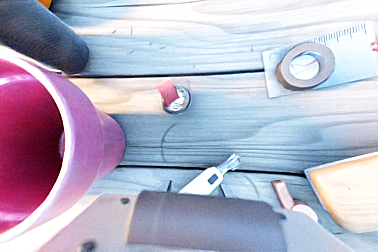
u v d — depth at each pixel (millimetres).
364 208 177
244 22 249
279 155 232
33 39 212
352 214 178
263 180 234
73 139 138
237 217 86
